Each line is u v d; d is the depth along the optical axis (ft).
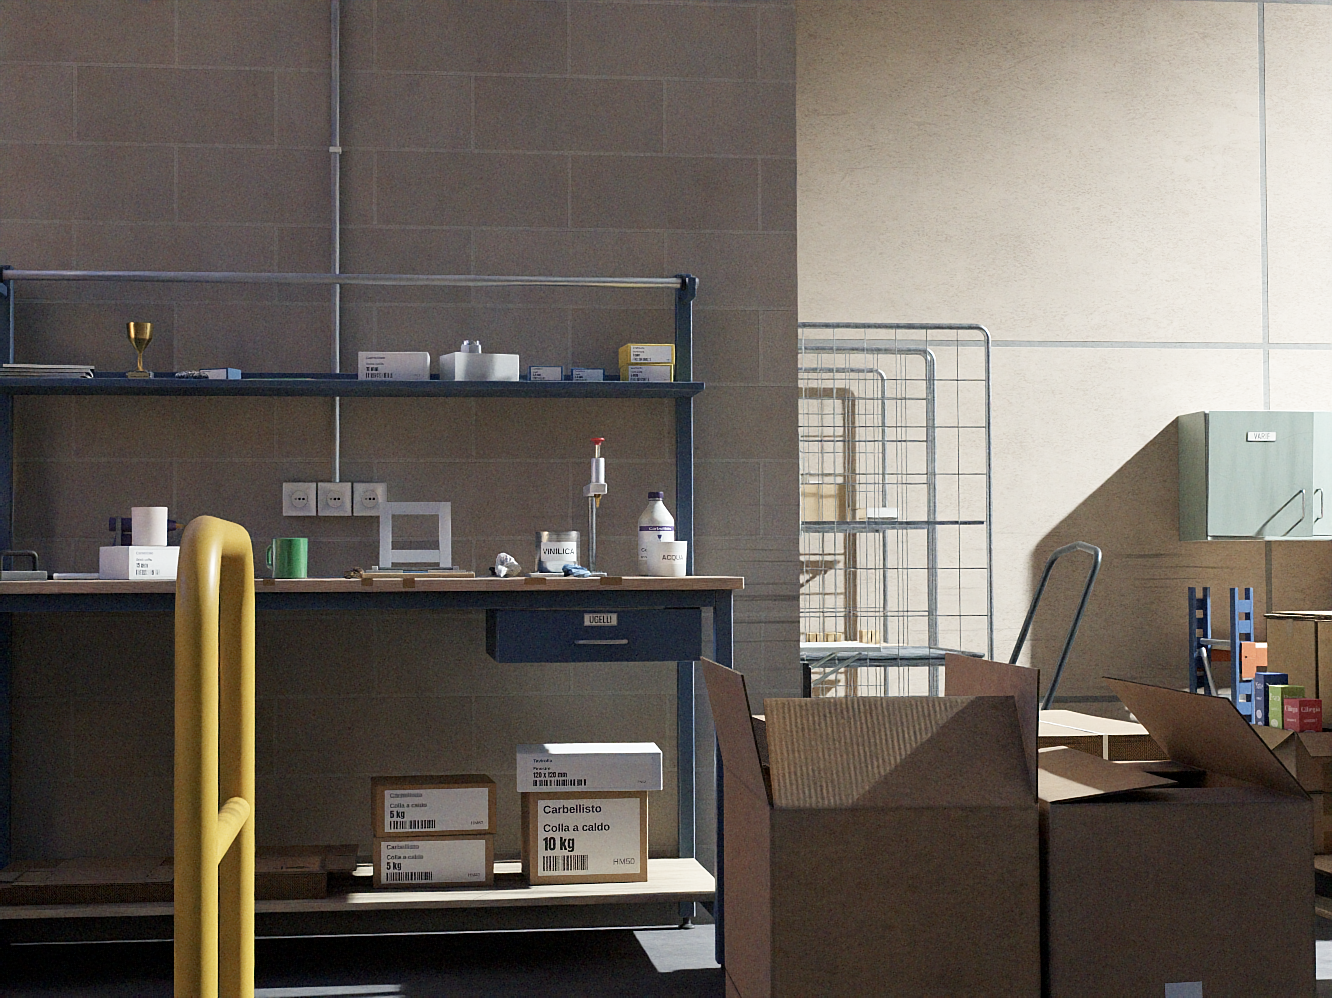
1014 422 27.046
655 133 17.933
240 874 11.970
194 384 16.440
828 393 26.750
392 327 17.596
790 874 8.618
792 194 18.066
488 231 17.724
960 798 8.706
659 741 17.762
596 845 16.159
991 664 9.557
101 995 14.898
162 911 15.126
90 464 17.247
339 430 17.512
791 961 8.607
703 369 17.917
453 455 17.624
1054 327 27.156
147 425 17.315
